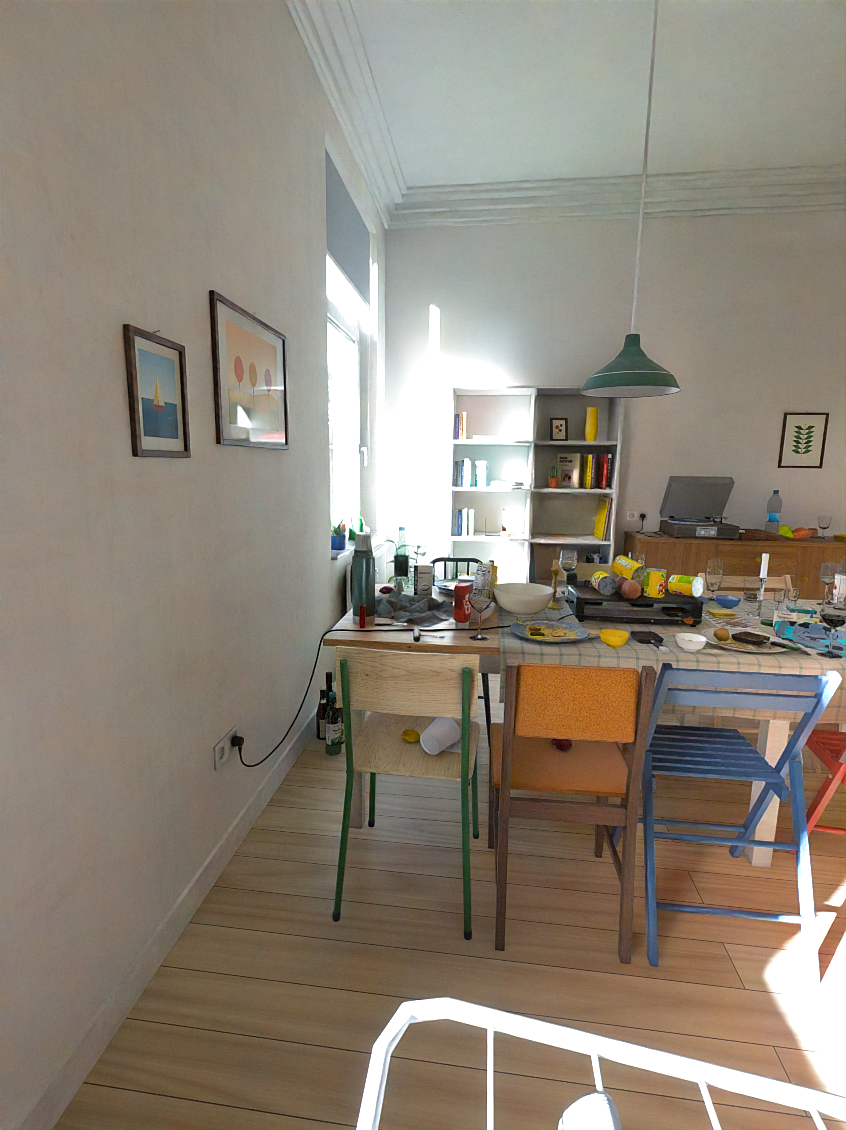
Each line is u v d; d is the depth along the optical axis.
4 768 1.001
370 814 2.066
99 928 1.268
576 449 4.282
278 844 1.979
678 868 1.884
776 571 3.847
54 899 1.129
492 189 3.945
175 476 1.514
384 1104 1.178
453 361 4.311
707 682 1.486
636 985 1.456
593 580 2.238
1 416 0.971
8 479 0.989
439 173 3.790
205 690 1.716
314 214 2.585
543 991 1.436
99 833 1.257
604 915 1.683
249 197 1.907
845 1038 1.327
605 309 4.114
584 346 4.173
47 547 1.082
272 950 1.548
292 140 2.283
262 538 2.111
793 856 1.949
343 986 1.444
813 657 1.758
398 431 4.452
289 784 2.350
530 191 3.916
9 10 0.960
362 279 3.682
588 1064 1.262
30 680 1.052
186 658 1.600
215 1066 1.249
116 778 1.310
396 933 1.609
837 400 4.017
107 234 1.220
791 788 1.589
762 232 3.905
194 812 1.674
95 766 1.237
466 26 2.520
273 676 2.268
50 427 1.080
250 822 2.057
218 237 1.704
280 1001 1.401
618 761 1.671
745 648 1.816
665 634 1.983
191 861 1.666
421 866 1.879
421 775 1.618
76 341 1.139
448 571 4.200
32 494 1.042
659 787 2.361
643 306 4.078
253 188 1.935
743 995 1.432
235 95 1.783
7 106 0.963
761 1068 1.258
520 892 1.769
